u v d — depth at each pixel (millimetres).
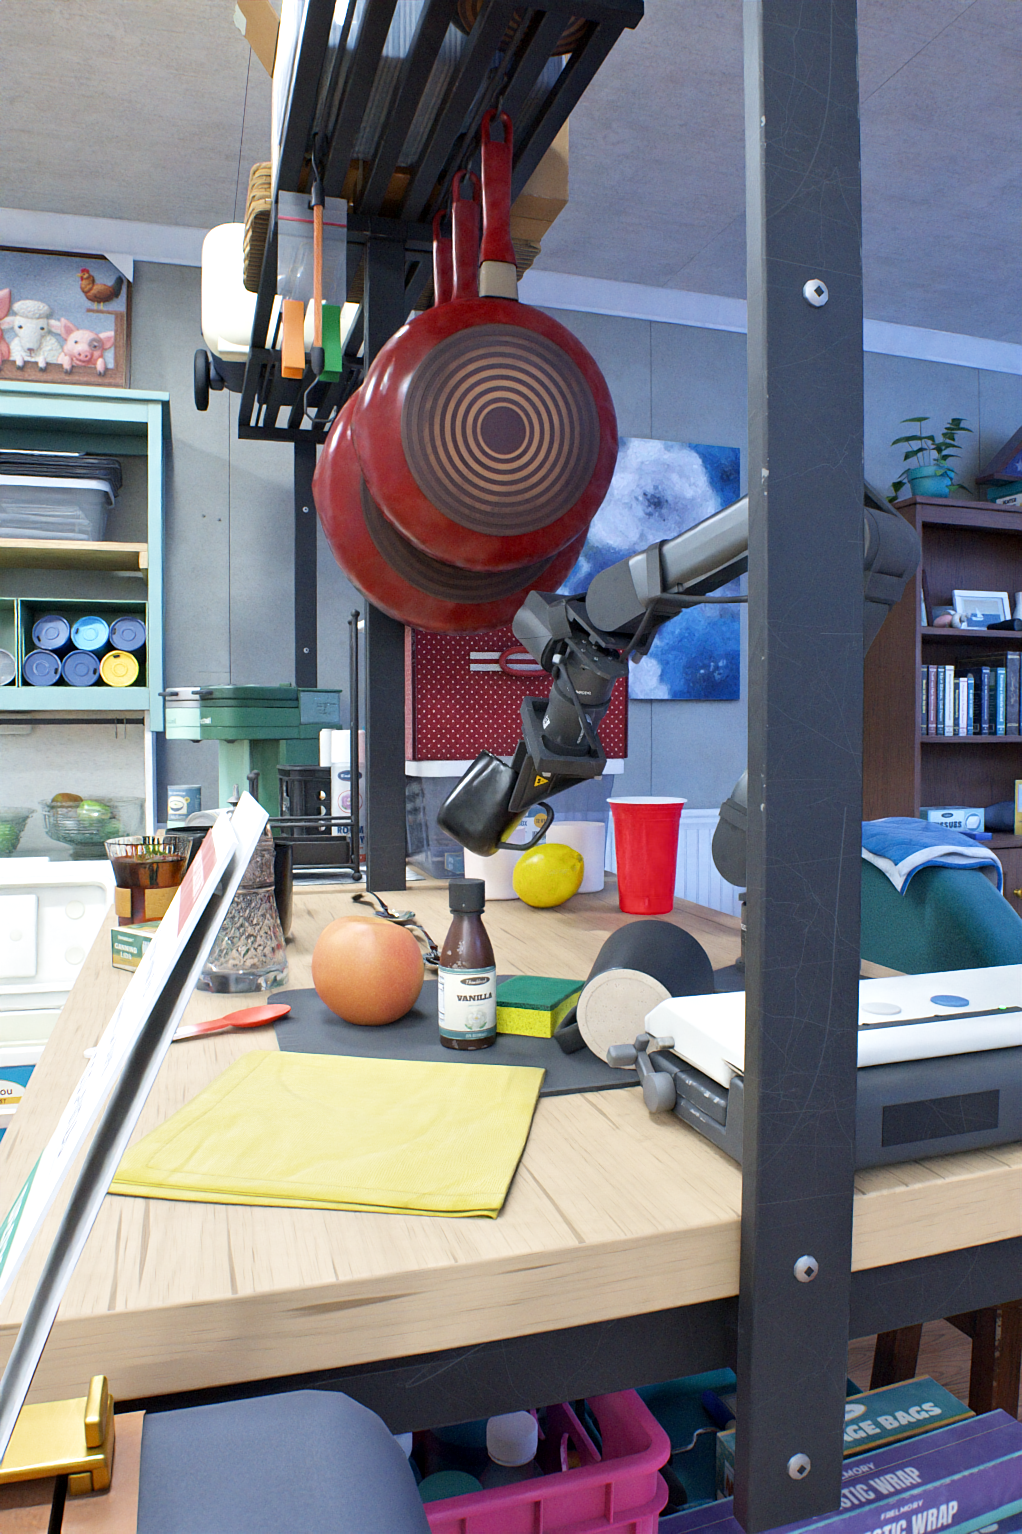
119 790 2612
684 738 3168
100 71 1959
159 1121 569
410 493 1041
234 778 2153
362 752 1652
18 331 2512
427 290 1647
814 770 439
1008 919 1982
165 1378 385
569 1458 822
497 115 1054
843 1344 457
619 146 2264
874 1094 492
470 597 1196
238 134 2201
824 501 436
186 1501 266
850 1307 499
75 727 2575
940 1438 741
